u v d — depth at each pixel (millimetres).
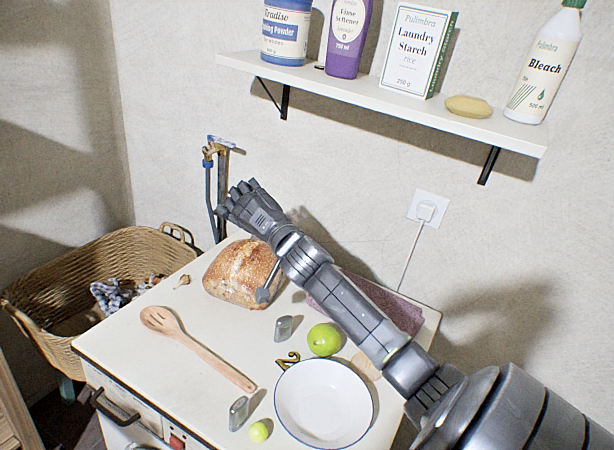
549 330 942
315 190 1097
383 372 538
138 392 688
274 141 1092
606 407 956
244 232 1129
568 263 855
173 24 1087
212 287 860
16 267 1229
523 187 832
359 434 633
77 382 1585
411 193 961
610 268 818
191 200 1371
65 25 1084
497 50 750
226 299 867
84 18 1120
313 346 768
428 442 199
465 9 746
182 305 862
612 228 785
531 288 919
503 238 900
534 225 855
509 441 174
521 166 817
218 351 775
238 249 886
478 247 938
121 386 711
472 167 865
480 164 854
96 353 732
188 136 1244
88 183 1337
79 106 1207
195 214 1393
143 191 1483
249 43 999
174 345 772
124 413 784
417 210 942
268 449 632
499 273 941
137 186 1487
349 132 971
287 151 1086
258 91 1047
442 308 1062
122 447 913
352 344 840
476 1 733
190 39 1081
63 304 1271
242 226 736
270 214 698
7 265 1202
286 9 765
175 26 1086
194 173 1305
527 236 872
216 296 874
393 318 865
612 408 950
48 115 1137
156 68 1186
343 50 771
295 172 1103
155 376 710
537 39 655
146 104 1274
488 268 949
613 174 746
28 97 1072
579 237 822
